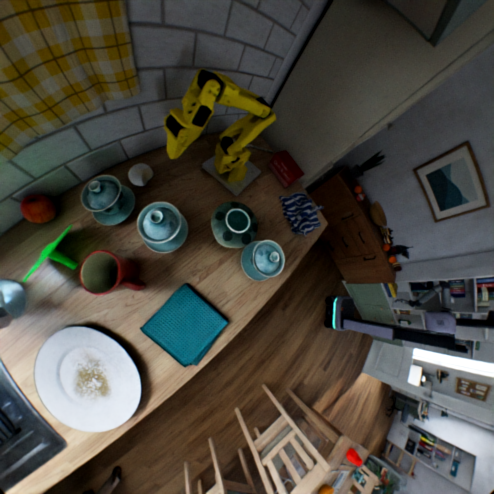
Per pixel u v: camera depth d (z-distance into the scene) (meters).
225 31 0.167
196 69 0.220
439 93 0.385
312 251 1.746
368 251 1.190
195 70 0.220
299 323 1.399
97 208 0.209
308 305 1.507
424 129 0.576
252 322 1.210
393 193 1.011
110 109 0.179
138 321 0.244
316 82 0.321
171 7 0.093
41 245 0.180
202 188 0.389
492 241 0.444
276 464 0.502
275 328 1.279
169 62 0.175
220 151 0.305
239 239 0.291
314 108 0.384
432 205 0.770
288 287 1.461
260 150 0.537
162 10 0.091
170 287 0.293
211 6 0.113
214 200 0.395
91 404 0.140
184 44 0.158
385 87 0.212
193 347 0.268
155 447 0.547
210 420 0.793
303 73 0.325
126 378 0.188
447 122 0.438
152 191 0.328
